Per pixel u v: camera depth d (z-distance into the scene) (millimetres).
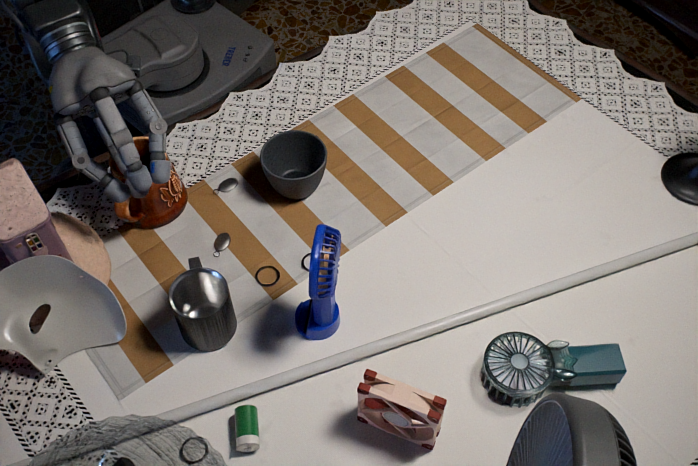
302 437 923
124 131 912
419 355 980
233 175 1152
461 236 1081
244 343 996
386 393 854
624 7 2551
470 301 1022
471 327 1000
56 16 929
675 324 995
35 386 969
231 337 993
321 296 876
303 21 2552
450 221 1096
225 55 1538
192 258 976
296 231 1092
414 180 1138
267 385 945
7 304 953
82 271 949
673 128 1183
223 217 1109
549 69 1263
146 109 967
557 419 652
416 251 1069
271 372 972
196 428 933
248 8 2596
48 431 936
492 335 993
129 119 1529
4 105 2368
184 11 1608
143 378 970
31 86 2412
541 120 1199
